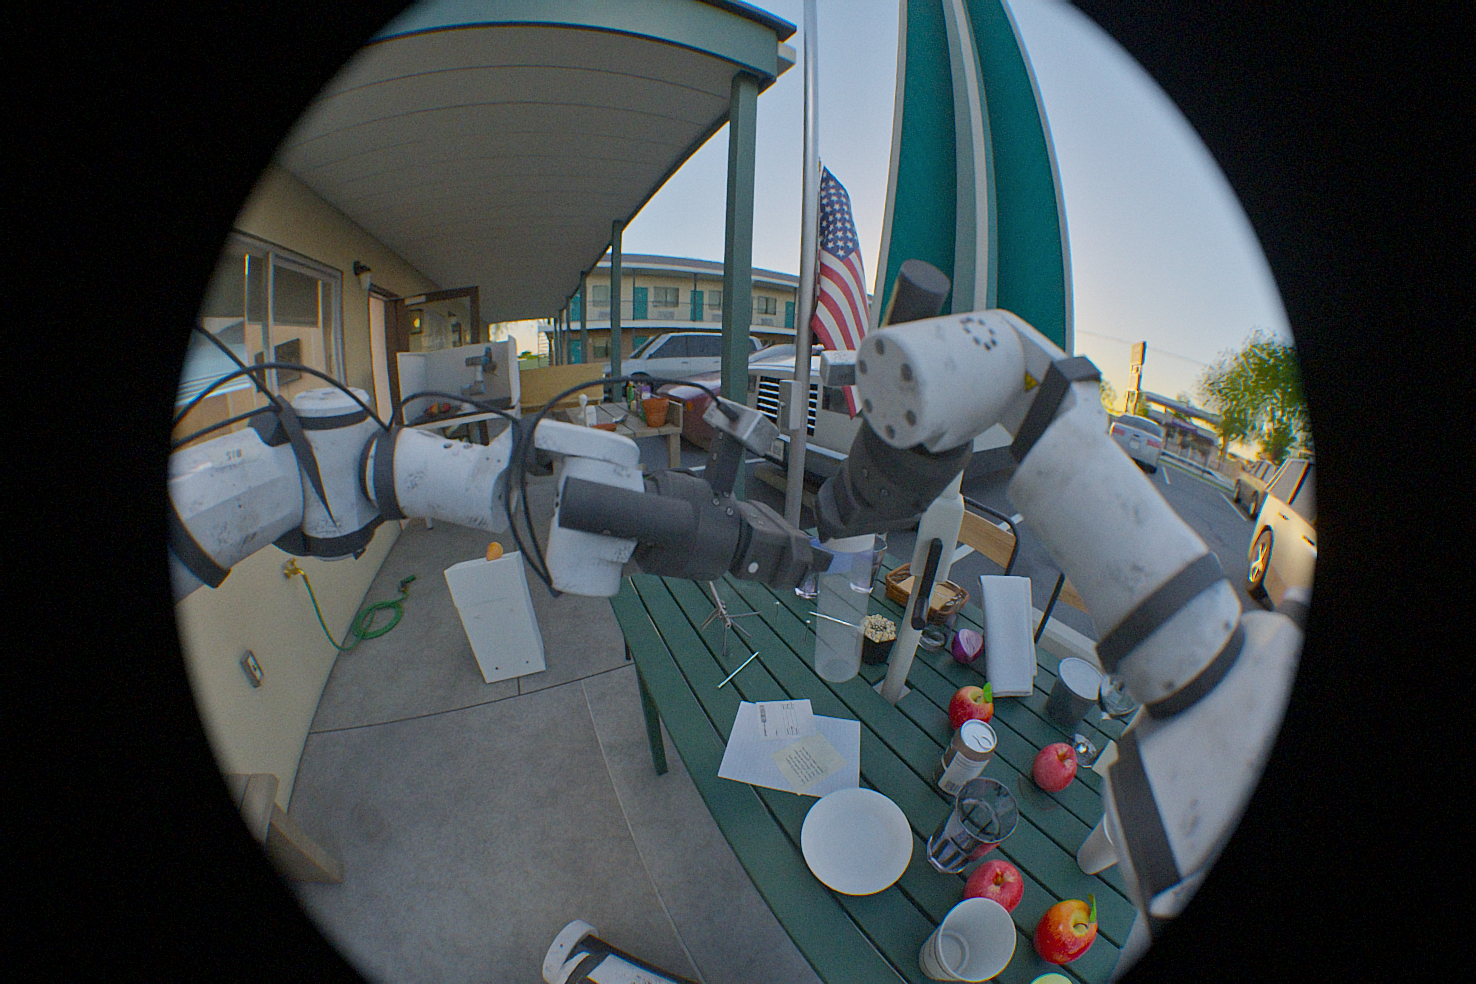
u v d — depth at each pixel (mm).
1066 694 485
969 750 390
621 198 2404
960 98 251
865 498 305
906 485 260
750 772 489
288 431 142
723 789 463
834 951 256
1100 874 234
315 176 683
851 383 343
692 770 489
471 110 907
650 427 2064
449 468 238
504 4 426
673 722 567
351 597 1552
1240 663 55
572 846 861
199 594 353
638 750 1236
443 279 3673
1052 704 520
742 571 345
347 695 1074
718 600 753
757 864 363
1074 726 483
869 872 342
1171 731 74
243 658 525
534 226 2700
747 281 1391
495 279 4415
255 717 504
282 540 154
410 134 860
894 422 201
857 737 543
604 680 1534
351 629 1449
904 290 205
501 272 4101
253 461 116
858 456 292
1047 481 142
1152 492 107
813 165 1128
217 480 84
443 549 2399
